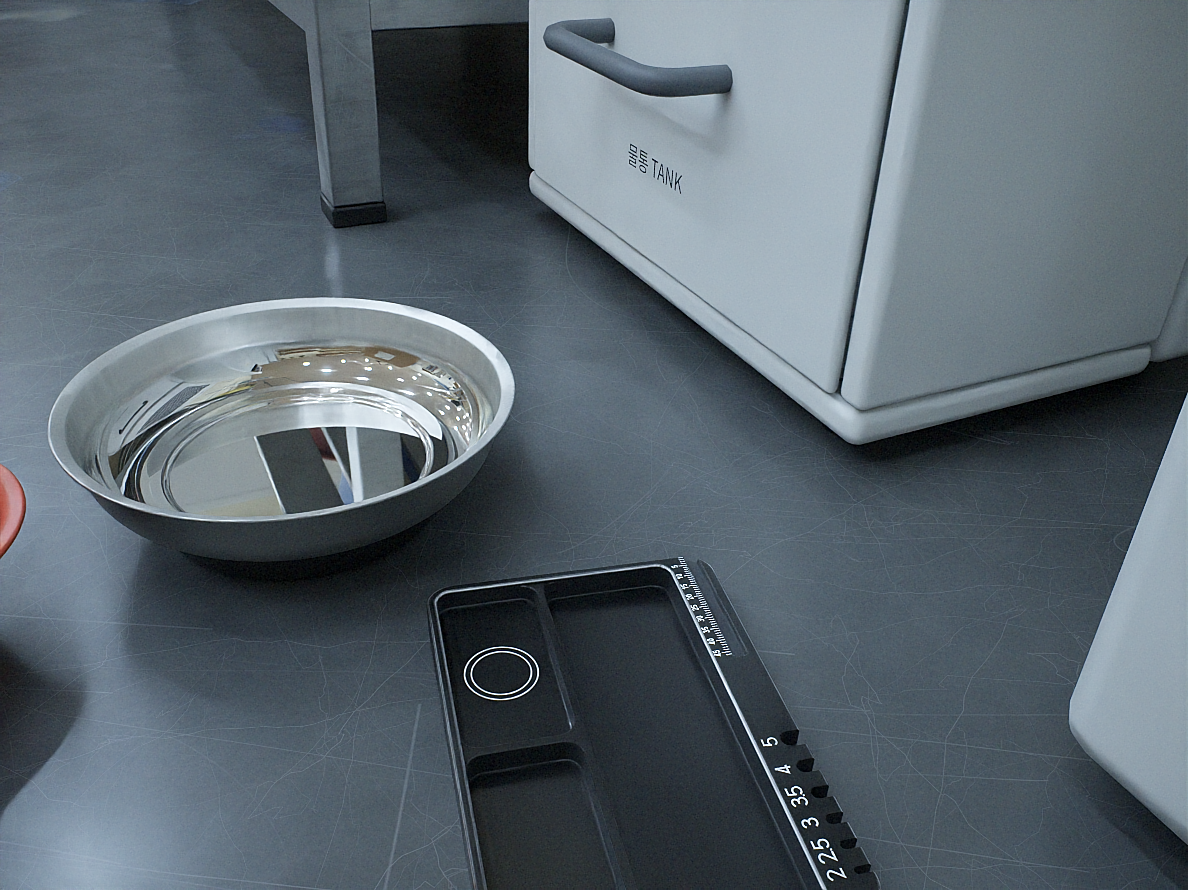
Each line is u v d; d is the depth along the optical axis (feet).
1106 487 1.299
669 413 1.419
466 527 1.185
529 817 0.843
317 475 1.177
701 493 1.258
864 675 1.004
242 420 1.272
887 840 0.844
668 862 0.811
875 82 1.080
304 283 1.746
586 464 1.304
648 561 1.087
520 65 3.194
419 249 1.891
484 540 1.165
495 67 3.160
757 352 1.402
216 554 0.996
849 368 1.229
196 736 0.912
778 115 1.241
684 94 1.296
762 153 1.286
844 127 1.139
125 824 0.831
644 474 1.289
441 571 1.117
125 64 3.053
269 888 0.788
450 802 0.862
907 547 1.180
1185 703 0.750
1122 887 0.812
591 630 1.034
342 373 1.356
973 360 1.274
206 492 1.141
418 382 1.332
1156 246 1.323
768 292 1.337
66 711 0.930
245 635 1.022
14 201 2.040
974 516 1.236
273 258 1.834
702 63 1.365
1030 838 0.849
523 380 1.484
